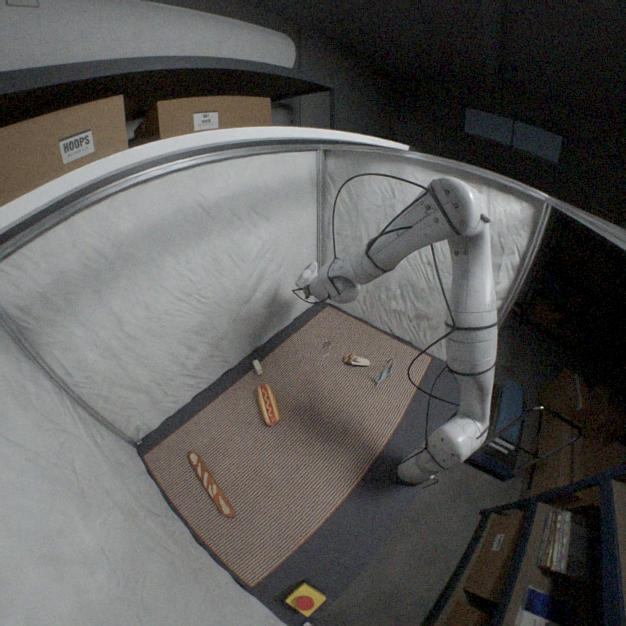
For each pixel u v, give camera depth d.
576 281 1.612
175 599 0.121
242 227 0.635
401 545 0.808
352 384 0.792
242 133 0.195
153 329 0.529
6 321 0.166
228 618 0.141
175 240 0.489
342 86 1.460
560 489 0.386
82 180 0.098
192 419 0.670
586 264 1.273
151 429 0.608
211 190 0.502
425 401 0.718
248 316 0.821
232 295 0.716
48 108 0.191
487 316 0.271
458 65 1.026
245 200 0.601
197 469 0.518
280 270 0.849
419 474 0.434
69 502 0.126
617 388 1.094
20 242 0.163
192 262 0.555
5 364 0.143
